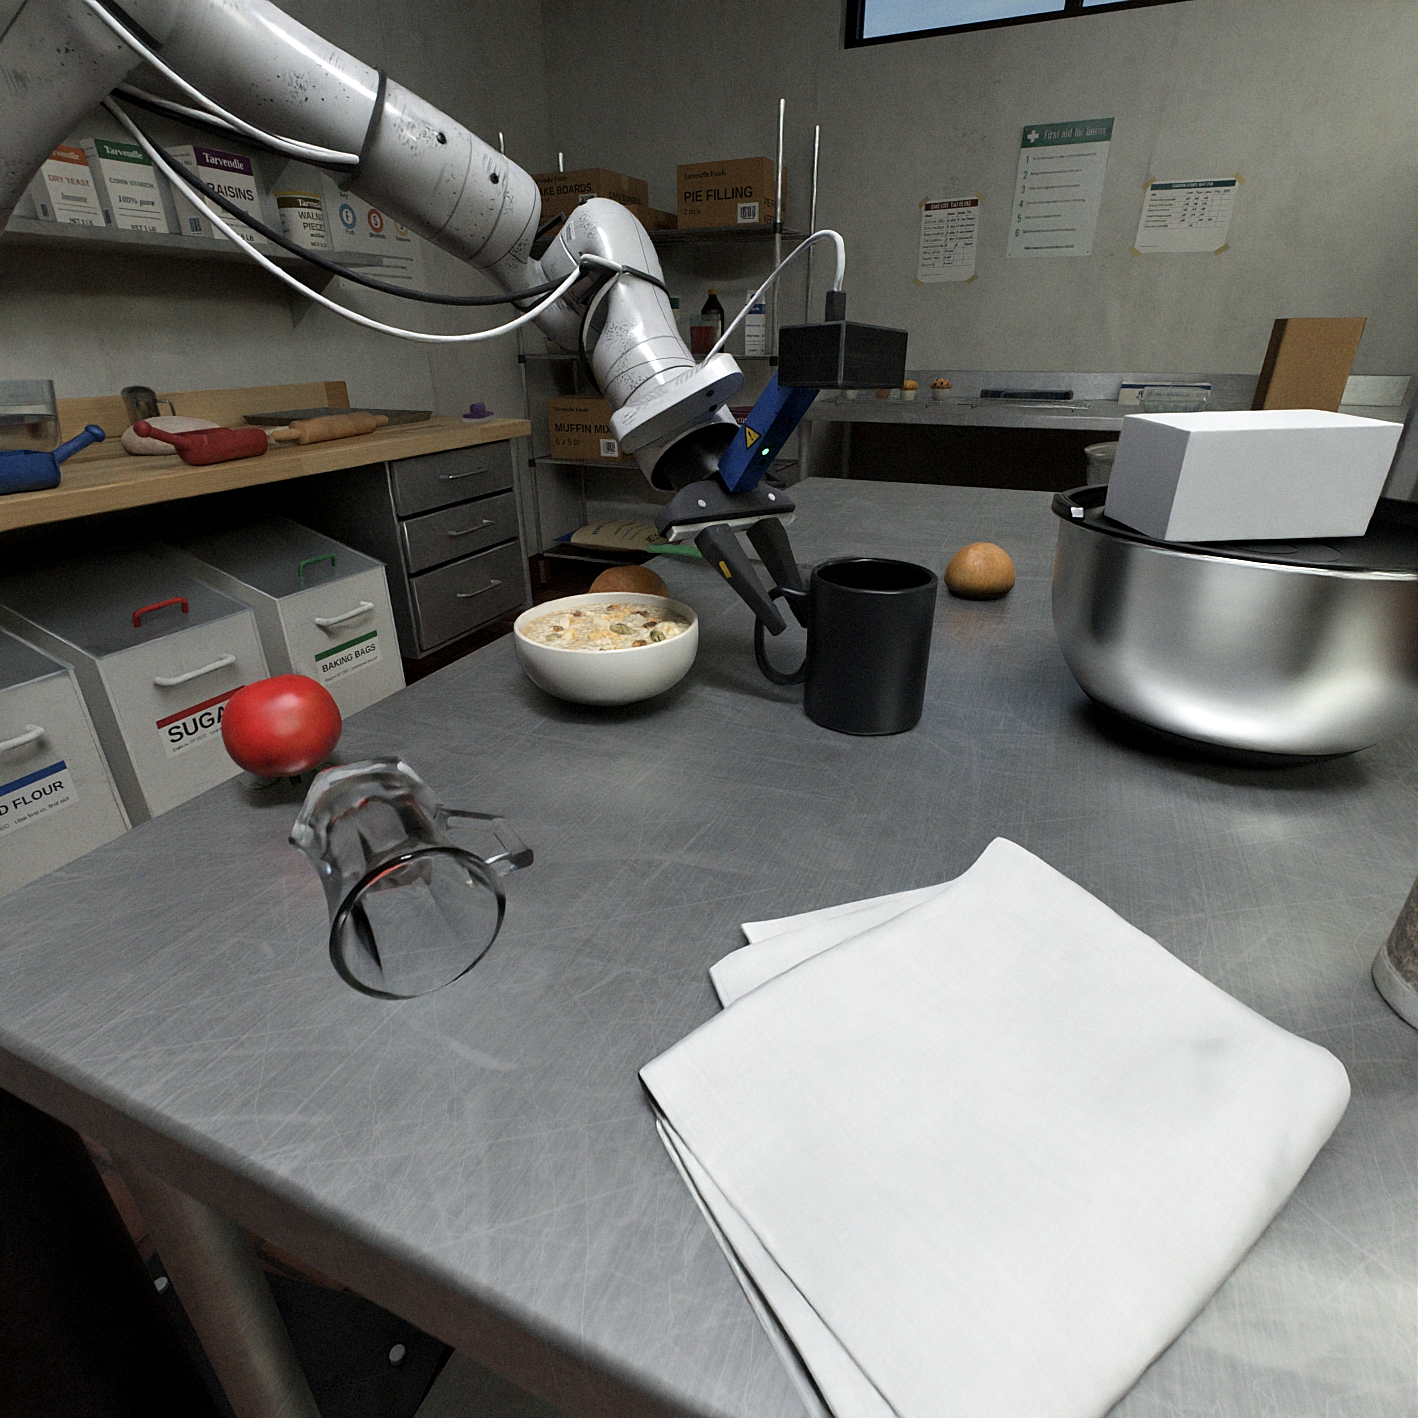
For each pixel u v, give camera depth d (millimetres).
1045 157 2854
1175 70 2632
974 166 2950
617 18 3233
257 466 1659
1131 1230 212
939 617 735
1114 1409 195
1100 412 2582
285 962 334
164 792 1623
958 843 410
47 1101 304
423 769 482
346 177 479
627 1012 309
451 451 2222
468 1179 248
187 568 1865
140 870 393
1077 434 3155
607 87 3349
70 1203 642
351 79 454
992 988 297
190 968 332
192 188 2019
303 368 2595
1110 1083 256
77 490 1366
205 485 1565
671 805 444
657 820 431
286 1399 512
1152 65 2650
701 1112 258
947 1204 220
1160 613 437
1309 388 2377
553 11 3318
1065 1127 242
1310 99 2534
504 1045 295
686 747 506
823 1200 229
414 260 2936
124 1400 708
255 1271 474
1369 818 429
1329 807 439
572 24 3308
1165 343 2928
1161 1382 200
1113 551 453
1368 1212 238
